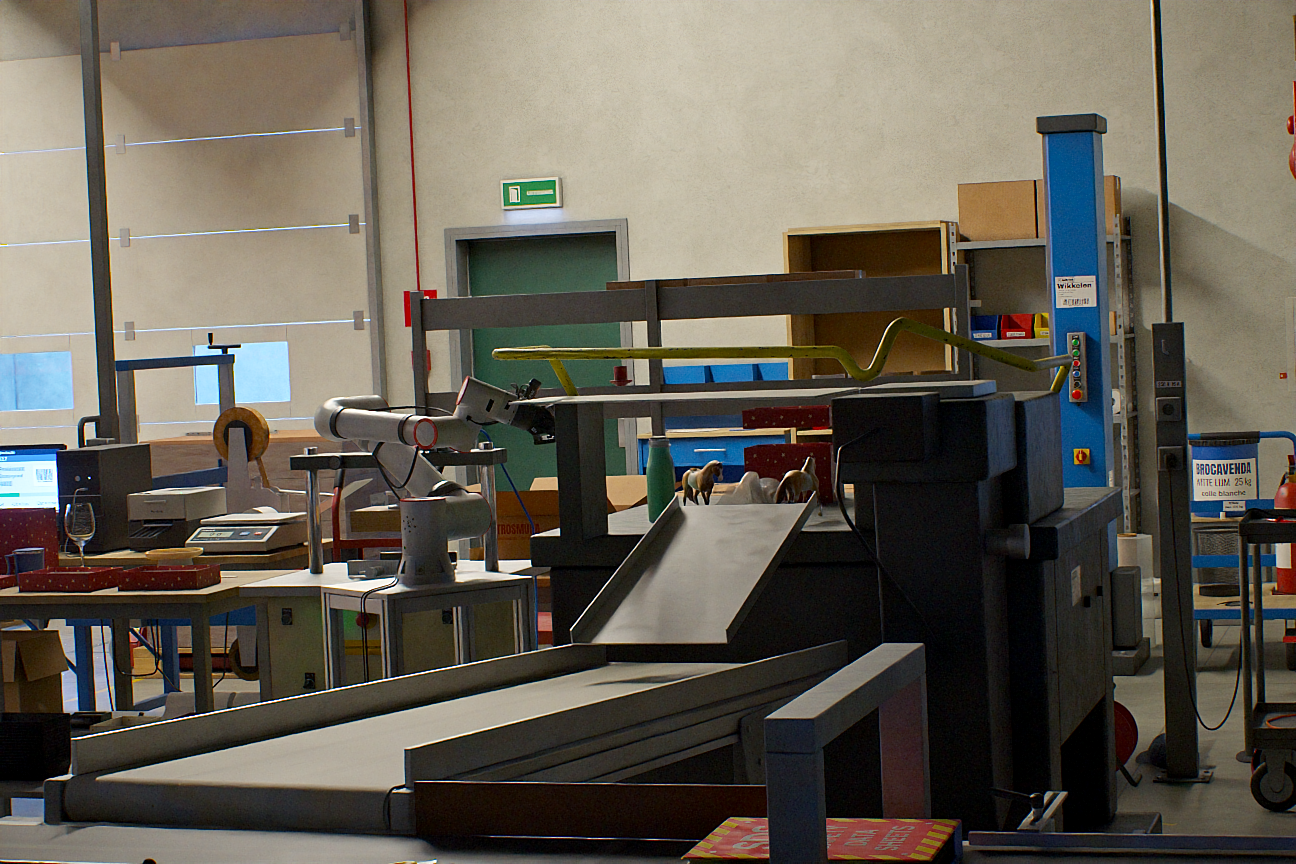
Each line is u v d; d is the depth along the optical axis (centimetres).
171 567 744.7
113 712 925.6
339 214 1440.0
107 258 937.7
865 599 616.8
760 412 708.1
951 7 1336.9
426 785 364.3
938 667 577.4
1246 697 773.9
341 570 740.8
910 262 1348.3
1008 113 1330.9
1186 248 1307.2
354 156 1435.4
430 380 1436.7
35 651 904.2
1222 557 1062.9
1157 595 1255.9
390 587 641.6
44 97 1492.7
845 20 1354.3
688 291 873.7
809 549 618.3
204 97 1461.5
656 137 1389.2
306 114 1442.8
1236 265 1300.1
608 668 573.2
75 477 887.0
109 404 937.1
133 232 1479.8
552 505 921.3
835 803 621.8
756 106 1371.4
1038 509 611.8
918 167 1346.8
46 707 912.3
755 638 625.7
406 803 369.4
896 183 1350.8
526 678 550.3
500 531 934.7
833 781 621.7
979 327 1316.7
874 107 1352.1
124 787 388.2
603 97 1397.0
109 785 389.4
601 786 356.6
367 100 1429.7
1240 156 1296.5
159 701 1023.8
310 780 383.1
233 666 988.9
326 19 1444.0
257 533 858.0
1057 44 1321.3
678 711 473.4
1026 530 575.5
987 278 1339.0
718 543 594.4
